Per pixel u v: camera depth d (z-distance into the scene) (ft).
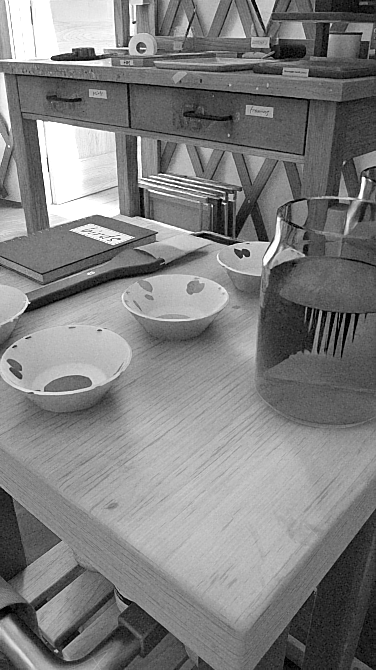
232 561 0.787
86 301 1.527
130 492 0.904
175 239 1.863
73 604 2.039
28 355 1.179
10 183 11.440
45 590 2.091
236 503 0.884
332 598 1.776
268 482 0.925
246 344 1.325
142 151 8.548
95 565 0.928
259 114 3.782
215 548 0.807
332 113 3.441
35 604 2.068
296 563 0.787
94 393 1.052
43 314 1.458
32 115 5.485
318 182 3.684
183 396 1.139
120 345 1.180
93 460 0.970
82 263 1.714
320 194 3.708
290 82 3.461
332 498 0.893
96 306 1.500
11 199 11.585
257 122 3.819
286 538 0.823
